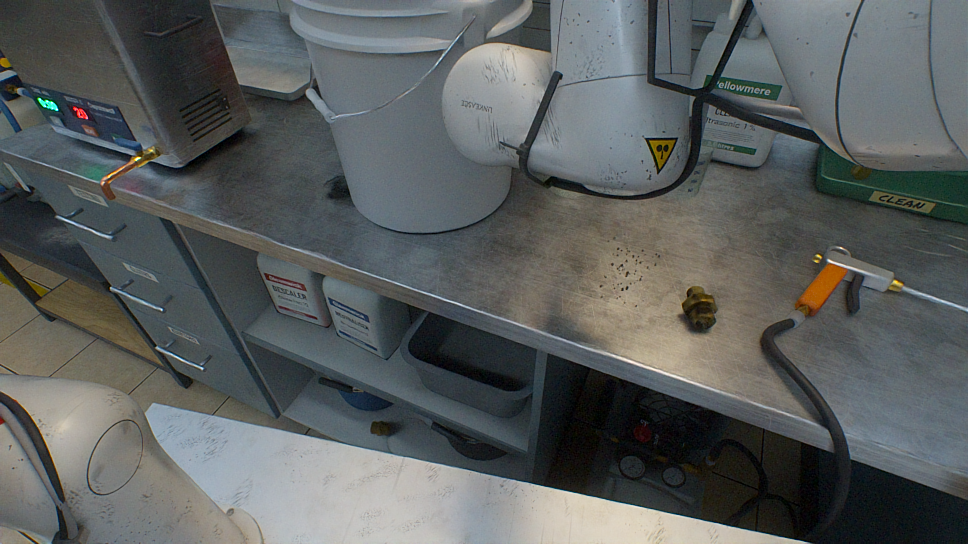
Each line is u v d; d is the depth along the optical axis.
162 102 0.804
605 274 0.672
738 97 0.253
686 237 0.721
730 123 0.802
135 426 0.358
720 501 1.311
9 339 1.768
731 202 0.776
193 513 0.439
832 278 0.628
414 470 0.605
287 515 0.571
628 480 1.038
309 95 0.673
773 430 0.541
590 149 0.269
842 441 0.494
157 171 0.884
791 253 0.691
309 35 0.566
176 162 0.858
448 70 0.570
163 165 0.898
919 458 0.483
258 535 0.547
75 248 1.407
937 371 0.551
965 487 0.479
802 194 0.786
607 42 0.251
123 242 1.042
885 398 0.530
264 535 0.557
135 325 1.387
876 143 0.146
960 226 0.722
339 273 0.716
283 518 0.569
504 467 1.262
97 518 0.341
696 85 0.789
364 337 1.059
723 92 0.254
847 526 1.037
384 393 1.025
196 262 0.996
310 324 1.165
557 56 0.276
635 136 0.259
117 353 1.711
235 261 1.075
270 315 1.188
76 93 0.841
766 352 0.575
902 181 0.796
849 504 1.056
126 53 0.736
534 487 0.586
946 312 0.610
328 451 0.625
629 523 0.555
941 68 0.120
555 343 0.606
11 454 0.302
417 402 1.011
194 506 0.442
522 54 0.298
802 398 0.532
